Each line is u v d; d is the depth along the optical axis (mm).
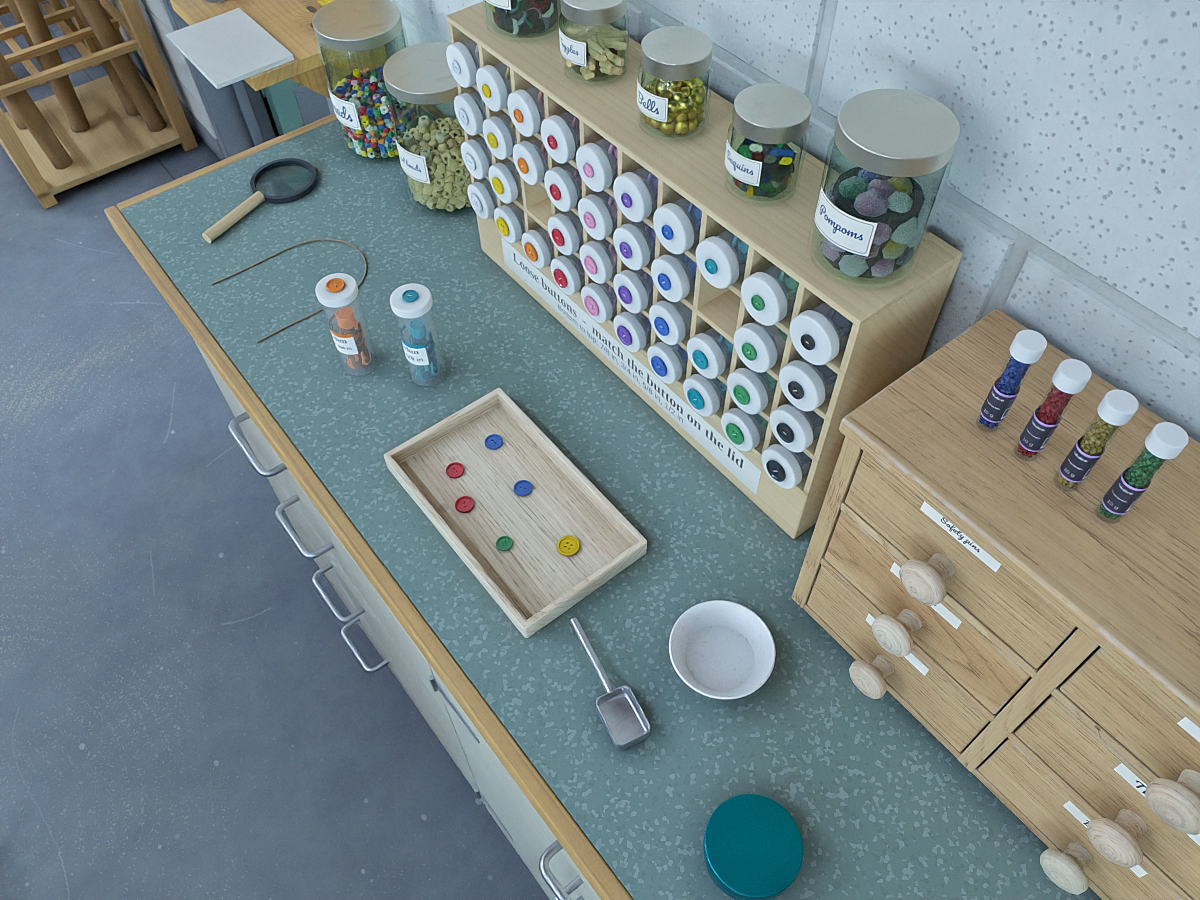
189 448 2067
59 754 1657
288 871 1535
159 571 1880
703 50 708
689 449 930
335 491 904
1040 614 560
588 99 792
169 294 1073
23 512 1970
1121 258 583
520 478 906
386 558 858
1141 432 598
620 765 741
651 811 720
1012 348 545
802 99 668
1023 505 566
